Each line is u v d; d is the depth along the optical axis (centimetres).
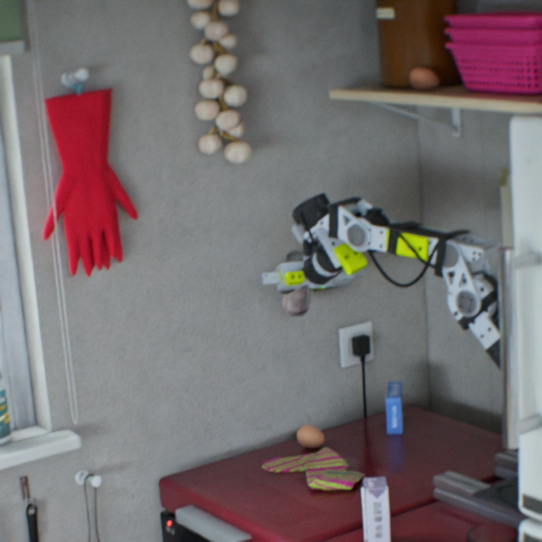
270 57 271.4
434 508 245.4
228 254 276.3
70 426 265.9
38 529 267.0
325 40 277.3
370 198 291.9
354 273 265.7
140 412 273.5
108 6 250.6
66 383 263.4
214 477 269.3
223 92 261.6
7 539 263.9
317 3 274.4
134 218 260.7
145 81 258.1
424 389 311.4
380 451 275.2
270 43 270.7
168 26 258.0
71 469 268.0
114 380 268.8
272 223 280.2
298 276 259.1
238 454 288.1
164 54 259.0
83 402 266.3
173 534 271.6
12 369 263.7
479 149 279.9
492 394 294.6
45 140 250.2
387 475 262.6
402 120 292.0
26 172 249.6
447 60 260.5
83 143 248.2
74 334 262.1
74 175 248.8
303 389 293.4
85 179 250.2
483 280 231.9
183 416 279.0
